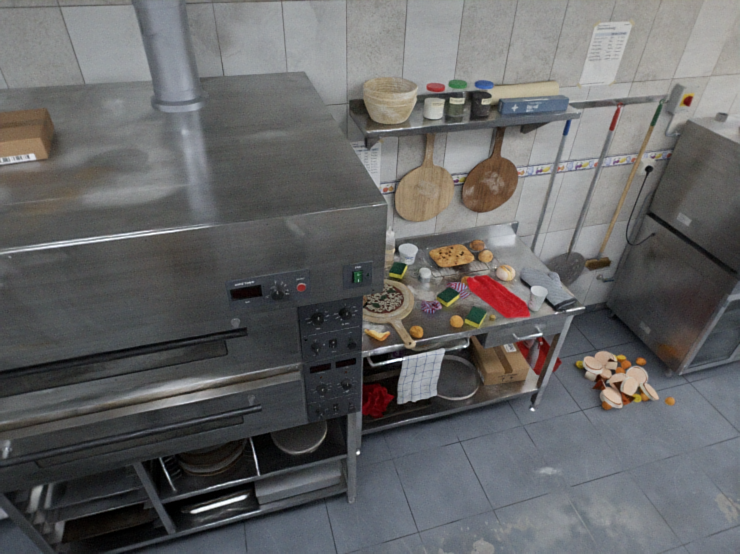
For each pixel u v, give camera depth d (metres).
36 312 1.083
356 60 2.079
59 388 1.417
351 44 2.034
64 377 1.445
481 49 2.205
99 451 1.654
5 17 1.663
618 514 2.496
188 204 1.145
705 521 2.478
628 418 2.957
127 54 1.830
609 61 2.425
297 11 1.903
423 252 2.760
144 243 1.056
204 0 1.795
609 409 3.005
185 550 2.312
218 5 1.816
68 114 1.567
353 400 1.918
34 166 1.278
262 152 1.378
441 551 2.336
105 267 1.064
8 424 1.500
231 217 1.105
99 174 1.252
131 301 1.135
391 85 2.120
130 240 1.042
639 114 2.683
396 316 2.323
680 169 2.840
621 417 2.961
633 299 3.353
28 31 1.704
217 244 1.108
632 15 2.313
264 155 1.363
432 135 2.352
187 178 1.246
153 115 1.578
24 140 1.268
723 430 2.906
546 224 2.997
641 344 3.449
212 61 1.925
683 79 2.623
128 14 1.756
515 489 2.588
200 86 1.642
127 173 1.260
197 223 1.082
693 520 2.481
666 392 3.119
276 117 1.590
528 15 2.171
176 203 1.148
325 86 2.109
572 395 3.083
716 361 3.124
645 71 2.524
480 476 2.641
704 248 2.773
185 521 2.250
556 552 2.345
